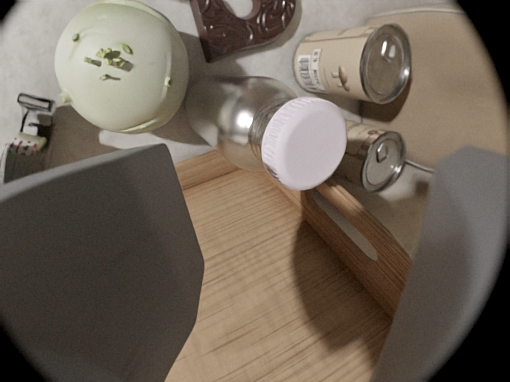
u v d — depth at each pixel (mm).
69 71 164
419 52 256
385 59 217
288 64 298
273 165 128
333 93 273
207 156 279
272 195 277
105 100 173
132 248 63
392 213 304
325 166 138
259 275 210
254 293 199
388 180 294
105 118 182
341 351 160
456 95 243
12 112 202
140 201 65
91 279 53
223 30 243
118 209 59
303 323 178
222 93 174
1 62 182
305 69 280
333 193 190
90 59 155
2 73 186
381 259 163
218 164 293
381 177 285
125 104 177
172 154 281
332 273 205
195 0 222
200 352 168
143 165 68
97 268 55
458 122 248
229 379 154
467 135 240
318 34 271
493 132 213
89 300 52
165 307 76
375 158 267
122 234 60
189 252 94
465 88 229
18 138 175
